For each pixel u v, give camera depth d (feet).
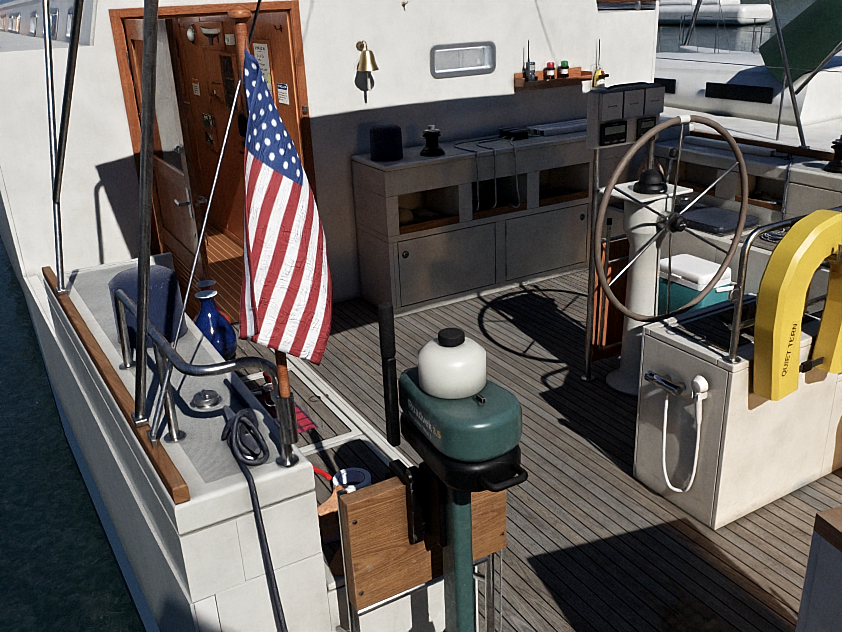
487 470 5.033
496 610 8.265
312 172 15.715
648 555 8.961
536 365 13.658
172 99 11.365
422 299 16.174
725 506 9.268
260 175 4.894
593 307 12.600
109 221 14.088
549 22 17.462
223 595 6.099
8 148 12.939
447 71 16.715
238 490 5.882
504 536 6.625
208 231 22.741
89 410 9.149
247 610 6.257
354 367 13.897
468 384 5.133
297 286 5.240
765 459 9.394
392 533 5.987
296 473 6.094
